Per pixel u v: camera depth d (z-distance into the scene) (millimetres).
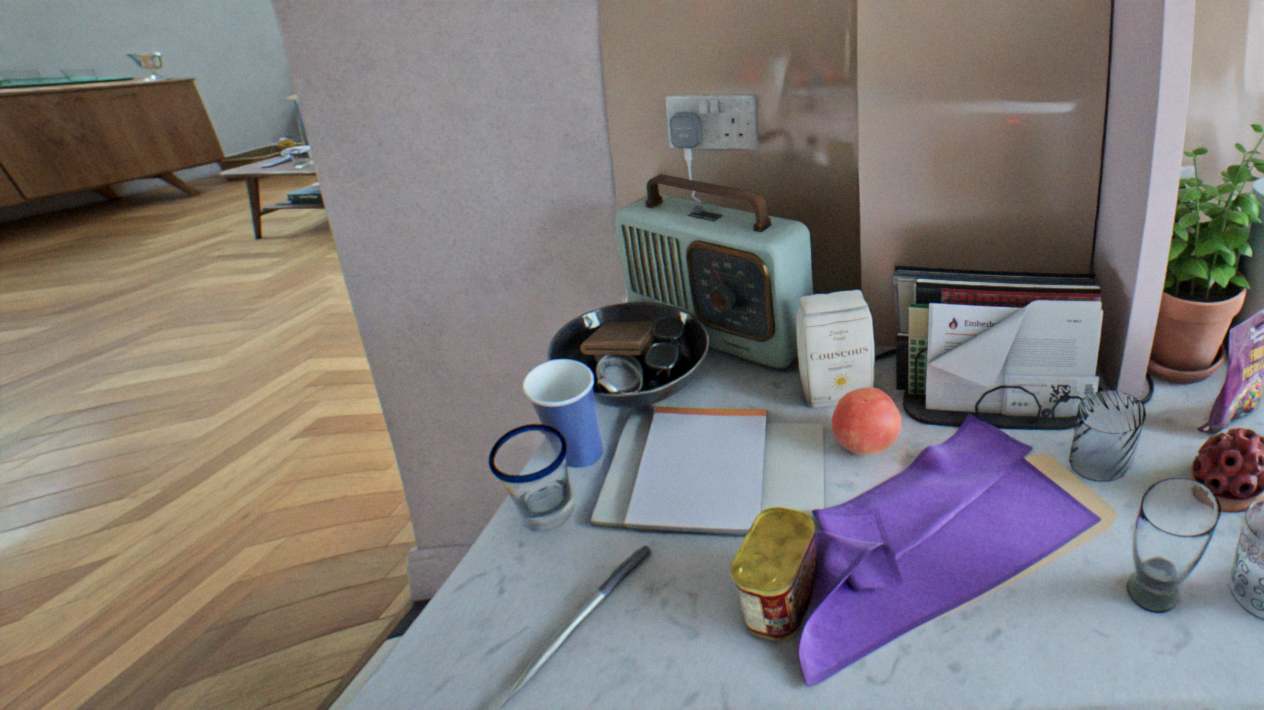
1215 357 858
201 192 3511
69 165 3095
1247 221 759
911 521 602
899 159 882
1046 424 755
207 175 3775
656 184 939
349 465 1541
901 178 888
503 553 509
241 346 2055
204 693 1168
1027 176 896
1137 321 776
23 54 3294
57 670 1269
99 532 1495
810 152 1020
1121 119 831
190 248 2806
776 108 1002
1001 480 665
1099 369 877
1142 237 750
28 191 3027
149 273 2606
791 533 501
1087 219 915
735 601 487
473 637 448
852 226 1050
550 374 666
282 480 1522
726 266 853
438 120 982
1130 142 798
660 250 894
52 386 1995
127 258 2758
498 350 1089
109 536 1480
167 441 1702
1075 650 442
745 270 843
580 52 972
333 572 1294
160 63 3324
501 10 949
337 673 1139
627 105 990
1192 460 667
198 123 3423
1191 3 691
